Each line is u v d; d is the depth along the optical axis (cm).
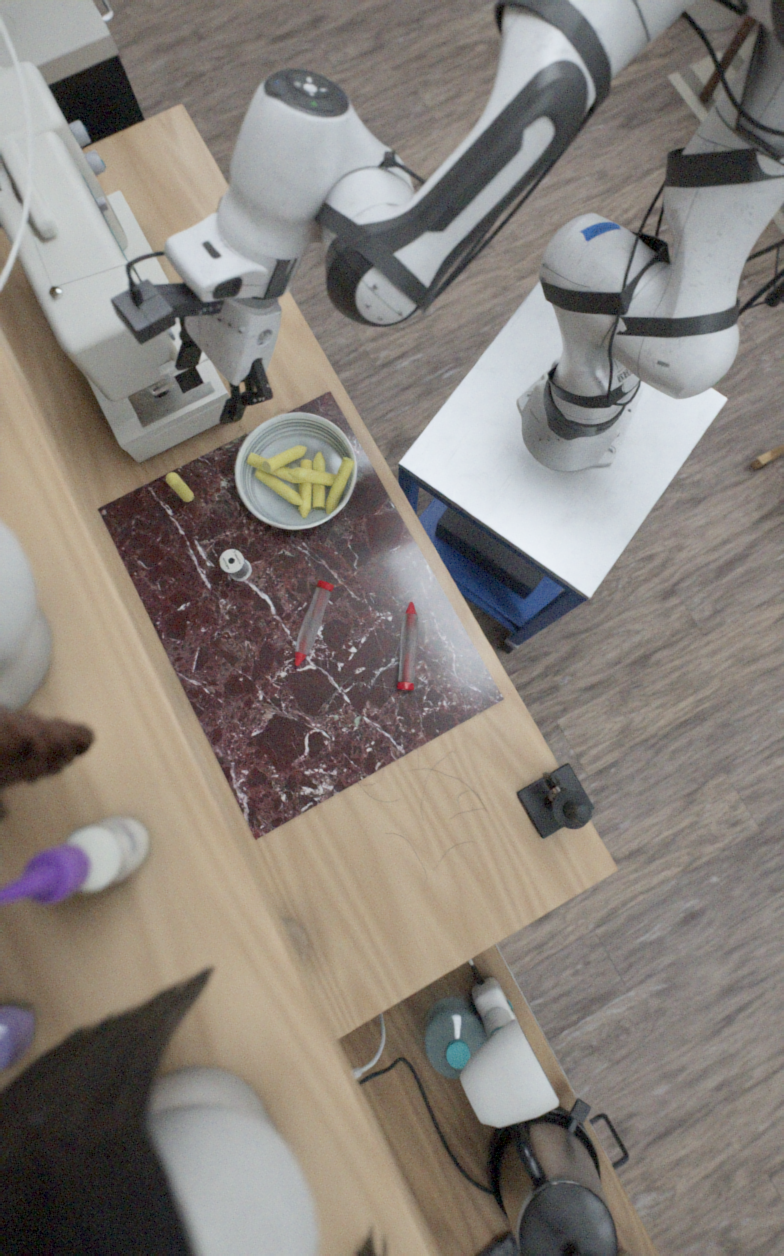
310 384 105.8
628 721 174.7
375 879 92.0
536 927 165.3
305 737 95.4
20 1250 19.2
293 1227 26.1
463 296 197.8
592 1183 98.4
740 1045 160.4
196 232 63.7
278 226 61.7
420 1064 114.7
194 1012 39.7
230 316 70.7
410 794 94.1
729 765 172.6
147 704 43.1
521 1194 98.4
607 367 88.3
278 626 98.3
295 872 92.2
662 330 73.9
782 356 194.1
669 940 164.8
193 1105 30.7
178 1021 30.5
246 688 96.7
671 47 214.3
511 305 197.2
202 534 101.0
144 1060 26.8
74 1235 19.4
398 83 211.9
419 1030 115.7
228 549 100.5
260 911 40.7
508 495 110.4
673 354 74.8
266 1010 39.7
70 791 42.1
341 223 59.1
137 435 96.2
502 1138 111.2
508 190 56.1
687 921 165.6
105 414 96.8
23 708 43.0
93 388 97.6
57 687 43.3
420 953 90.2
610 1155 156.1
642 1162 155.8
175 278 109.3
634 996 162.4
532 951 164.3
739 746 173.5
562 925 165.4
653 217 202.7
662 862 168.2
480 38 215.0
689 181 65.8
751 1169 155.5
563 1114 111.3
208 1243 21.9
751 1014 161.7
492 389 113.9
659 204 203.6
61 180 78.1
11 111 79.9
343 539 100.8
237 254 63.7
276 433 102.1
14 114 79.8
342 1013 88.9
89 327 74.7
